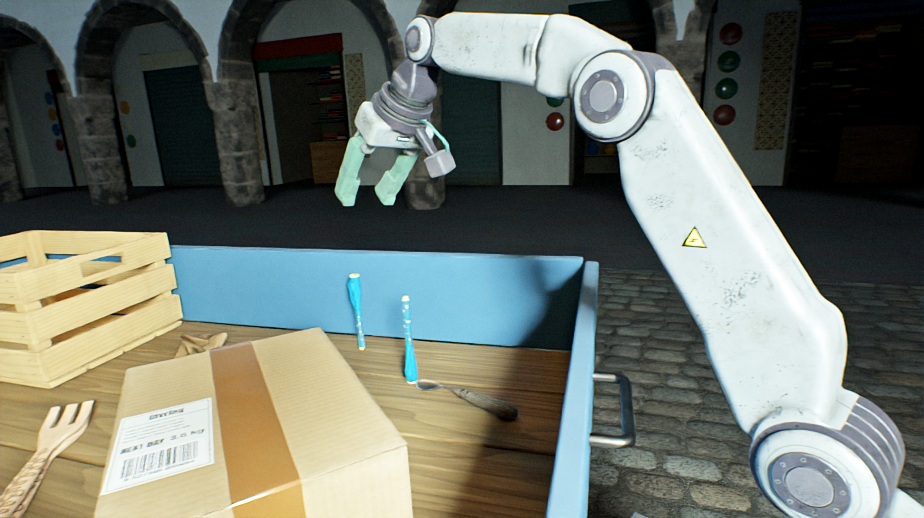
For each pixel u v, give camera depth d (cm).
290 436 42.5
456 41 49.2
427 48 51.9
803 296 32.2
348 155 61.2
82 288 115.7
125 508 34.7
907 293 280.5
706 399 185.5
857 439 30.4
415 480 58.4
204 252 105.7
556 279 86.5
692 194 35.0
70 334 103.8
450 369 84.7
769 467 33.4
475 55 47.7
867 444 30.3
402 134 59.6
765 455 33.6
